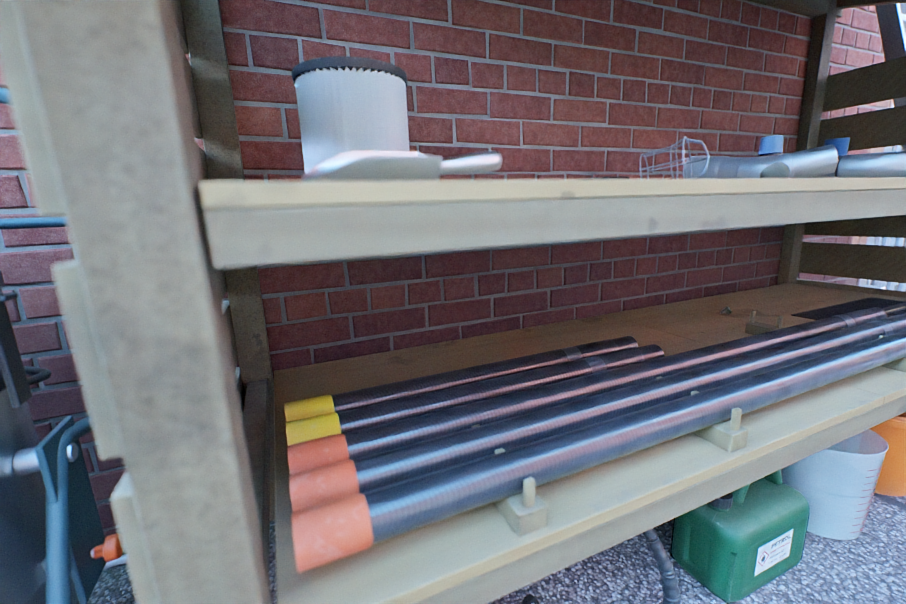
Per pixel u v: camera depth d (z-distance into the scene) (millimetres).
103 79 250
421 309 1225
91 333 279
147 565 321
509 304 1349
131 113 258
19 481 528
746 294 1679
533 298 1384
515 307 1361
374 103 603
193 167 301
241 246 301
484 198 372
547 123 1280
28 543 531
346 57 565
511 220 388
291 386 939
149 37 255
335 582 435
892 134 1560
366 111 605
